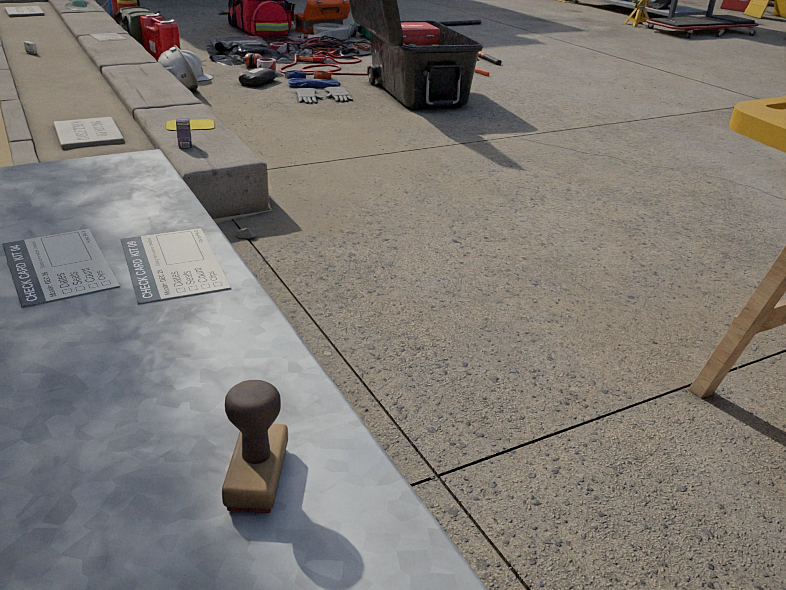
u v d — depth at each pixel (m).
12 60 3.769
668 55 5.382
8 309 0.563
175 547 0.372
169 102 3.086
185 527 0.384
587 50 5.415
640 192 2.897
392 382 1.729
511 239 2.458
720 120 3.881
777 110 1.571
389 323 1.959
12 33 4.361
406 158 3.130
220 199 2.477
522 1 7.577
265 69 4.153
